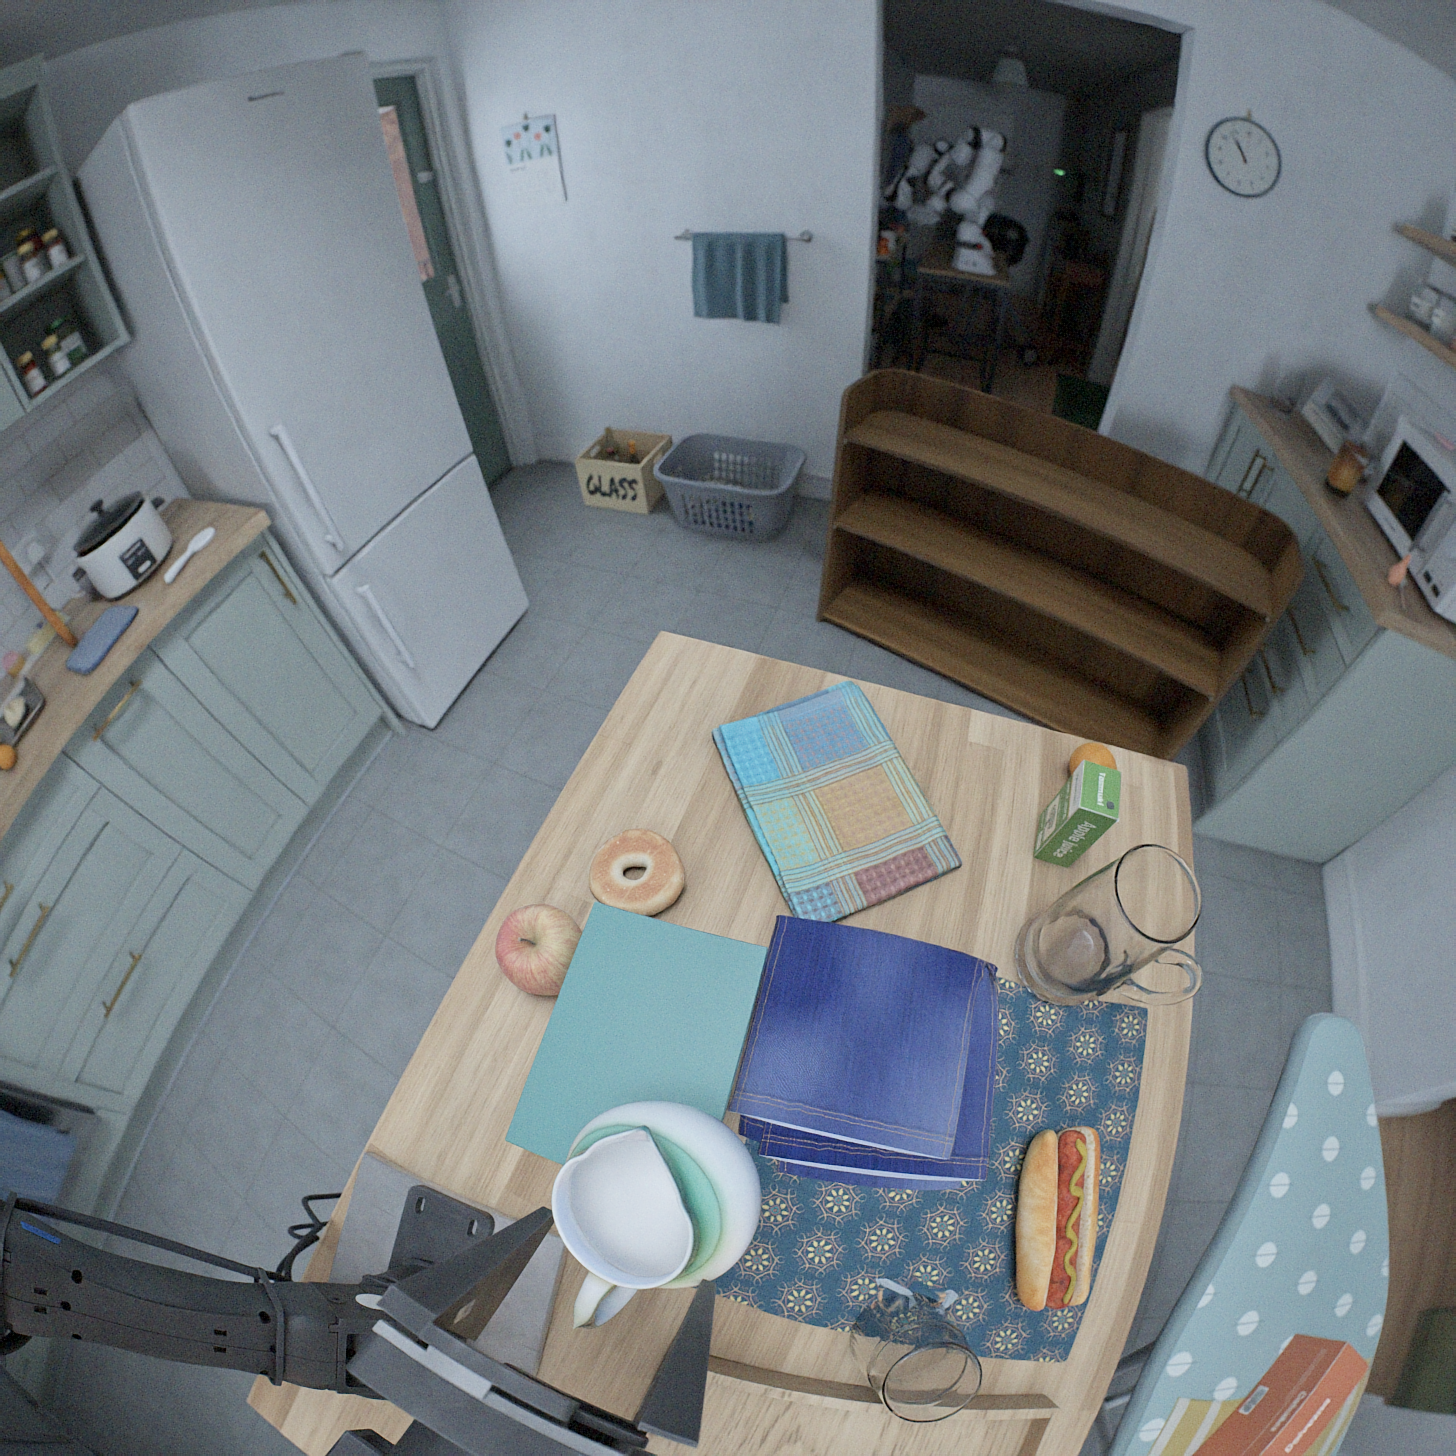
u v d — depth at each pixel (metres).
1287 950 1.096
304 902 1.380
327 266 0.921
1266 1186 0.272
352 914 1.365
